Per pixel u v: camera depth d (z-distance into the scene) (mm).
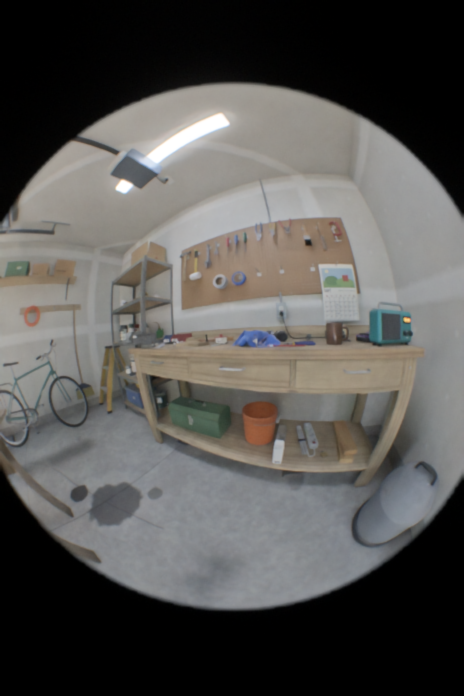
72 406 1222
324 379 518
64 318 1182
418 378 430
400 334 373
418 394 405
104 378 1750
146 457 897
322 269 864
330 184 647
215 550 238
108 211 863
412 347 318
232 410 1384
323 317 963
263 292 1099
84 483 382
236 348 654
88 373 1571
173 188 917
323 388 523
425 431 246
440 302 213
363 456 513
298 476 710
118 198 751
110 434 1070
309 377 543
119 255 1903
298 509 453
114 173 339
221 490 670
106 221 1009
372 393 836
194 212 1272
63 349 1188
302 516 397
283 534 309
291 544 233
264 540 292
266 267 1058
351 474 561
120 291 2058
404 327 364
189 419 1025
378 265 688
